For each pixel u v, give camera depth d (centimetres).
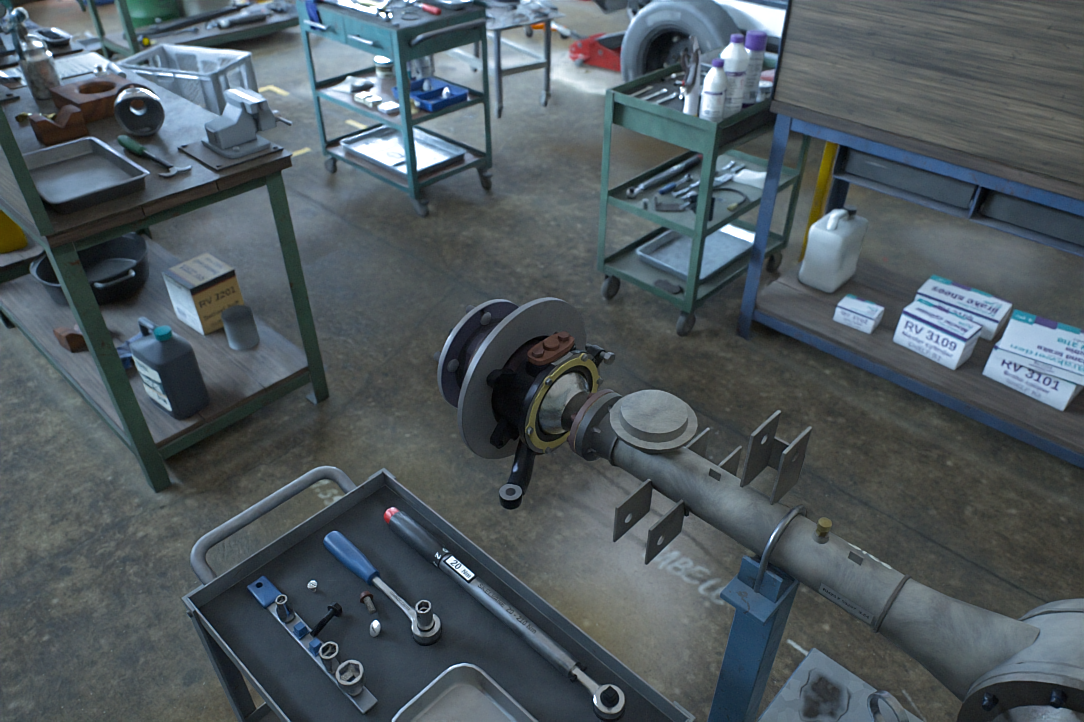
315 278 333.0
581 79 535.7
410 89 382.1
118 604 205.9
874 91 225.5
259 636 108.2
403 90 337.1
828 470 245.8
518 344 126.7
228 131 213.2
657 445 110.8
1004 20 195.9
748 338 299.9
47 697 185.6
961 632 90.5
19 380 278.4
